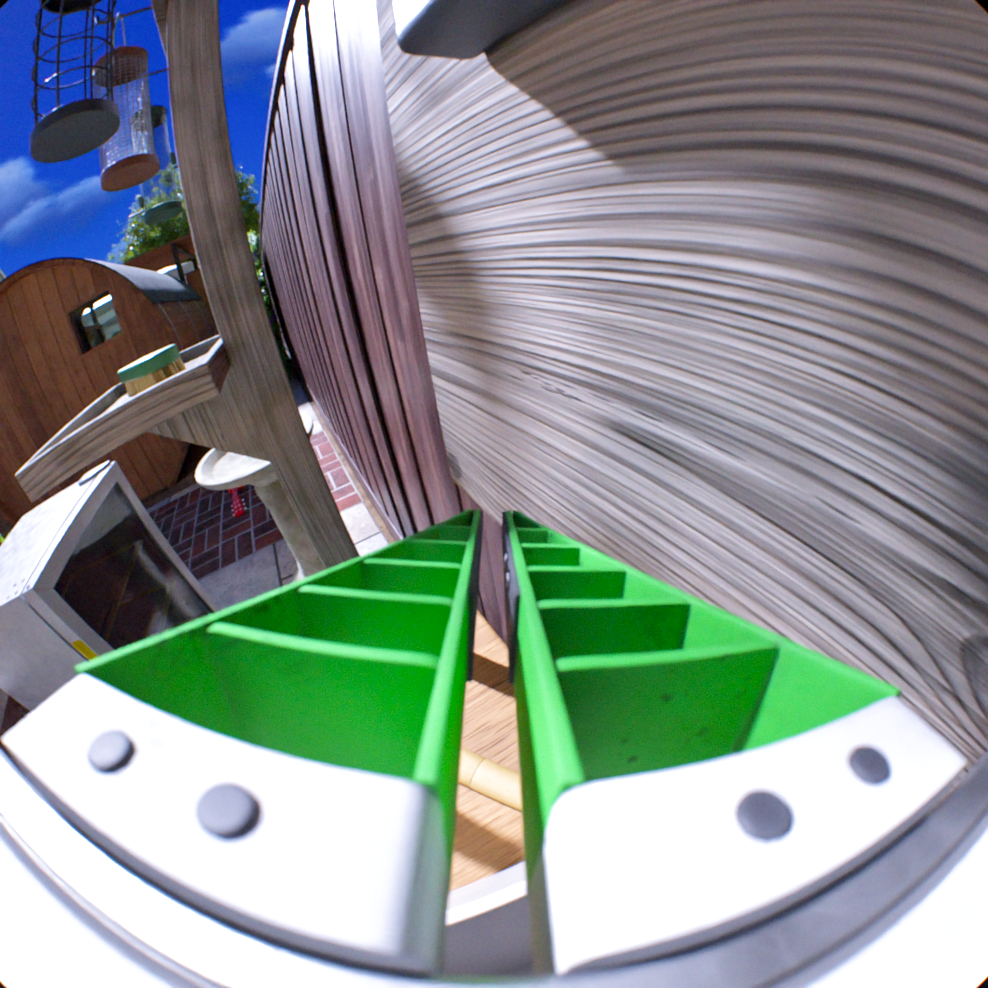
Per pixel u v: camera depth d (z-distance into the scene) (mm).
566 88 54
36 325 1152
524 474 158
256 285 370
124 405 235
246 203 13903
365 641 53
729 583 85
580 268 84
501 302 119
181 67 145
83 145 96
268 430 472
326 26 250
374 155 331
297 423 493
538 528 104
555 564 83
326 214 590
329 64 306
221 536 1743
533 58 53
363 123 313
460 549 82
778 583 71
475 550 80
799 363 50
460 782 170
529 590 56
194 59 147
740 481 72
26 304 1026
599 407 103
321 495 568
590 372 100
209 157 245
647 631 53
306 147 567
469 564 68
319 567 1322
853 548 51
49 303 1163
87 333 3123
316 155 505
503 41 54
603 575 67
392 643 53
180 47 123
